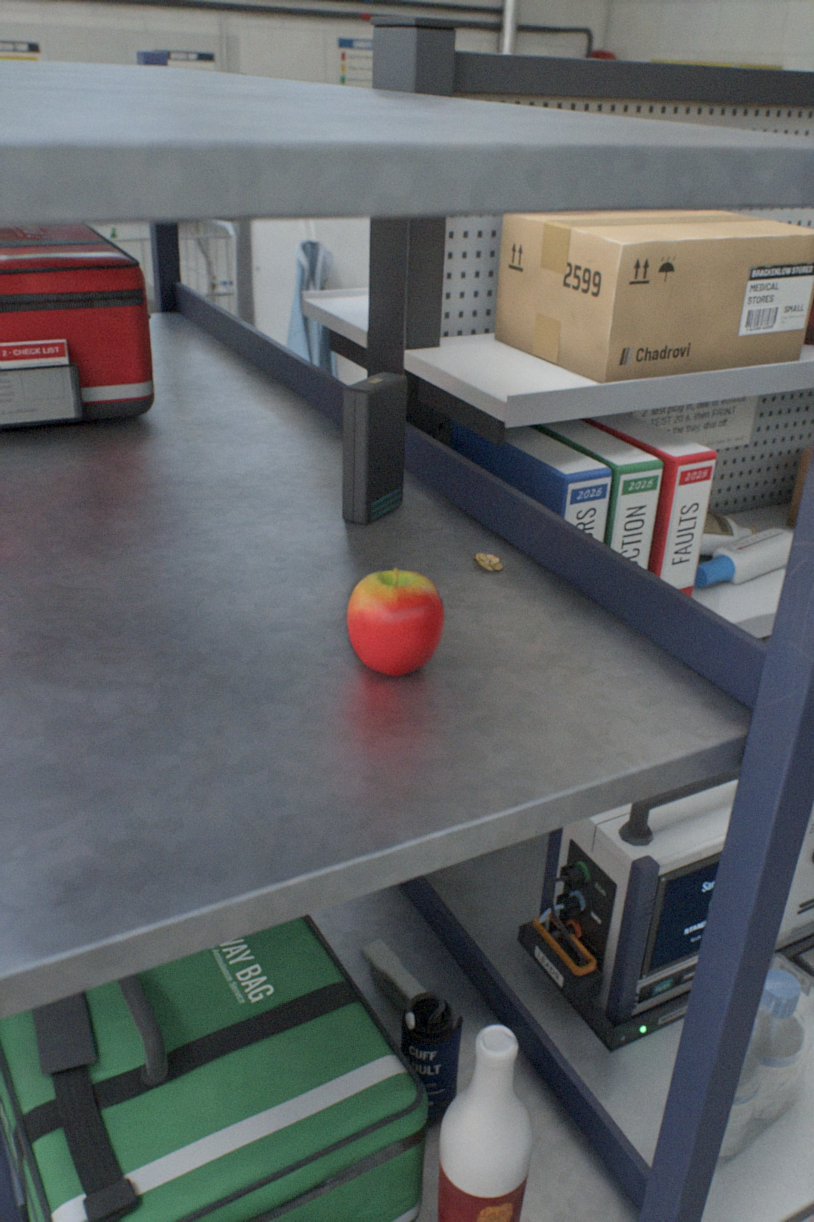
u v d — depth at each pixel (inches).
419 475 45.62
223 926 22.87
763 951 31.92
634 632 34.34
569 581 37.21
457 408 46.76
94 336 47.99
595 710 30.06
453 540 40.21
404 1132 36.51
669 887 46.75
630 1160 41.12
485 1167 35.24
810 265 47.48
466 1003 49.90
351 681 30.83
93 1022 38.81
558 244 45.17
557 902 50.30
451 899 57.71
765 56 198.78
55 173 15.02
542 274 46.55
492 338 51.16
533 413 42.39
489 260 50.33
